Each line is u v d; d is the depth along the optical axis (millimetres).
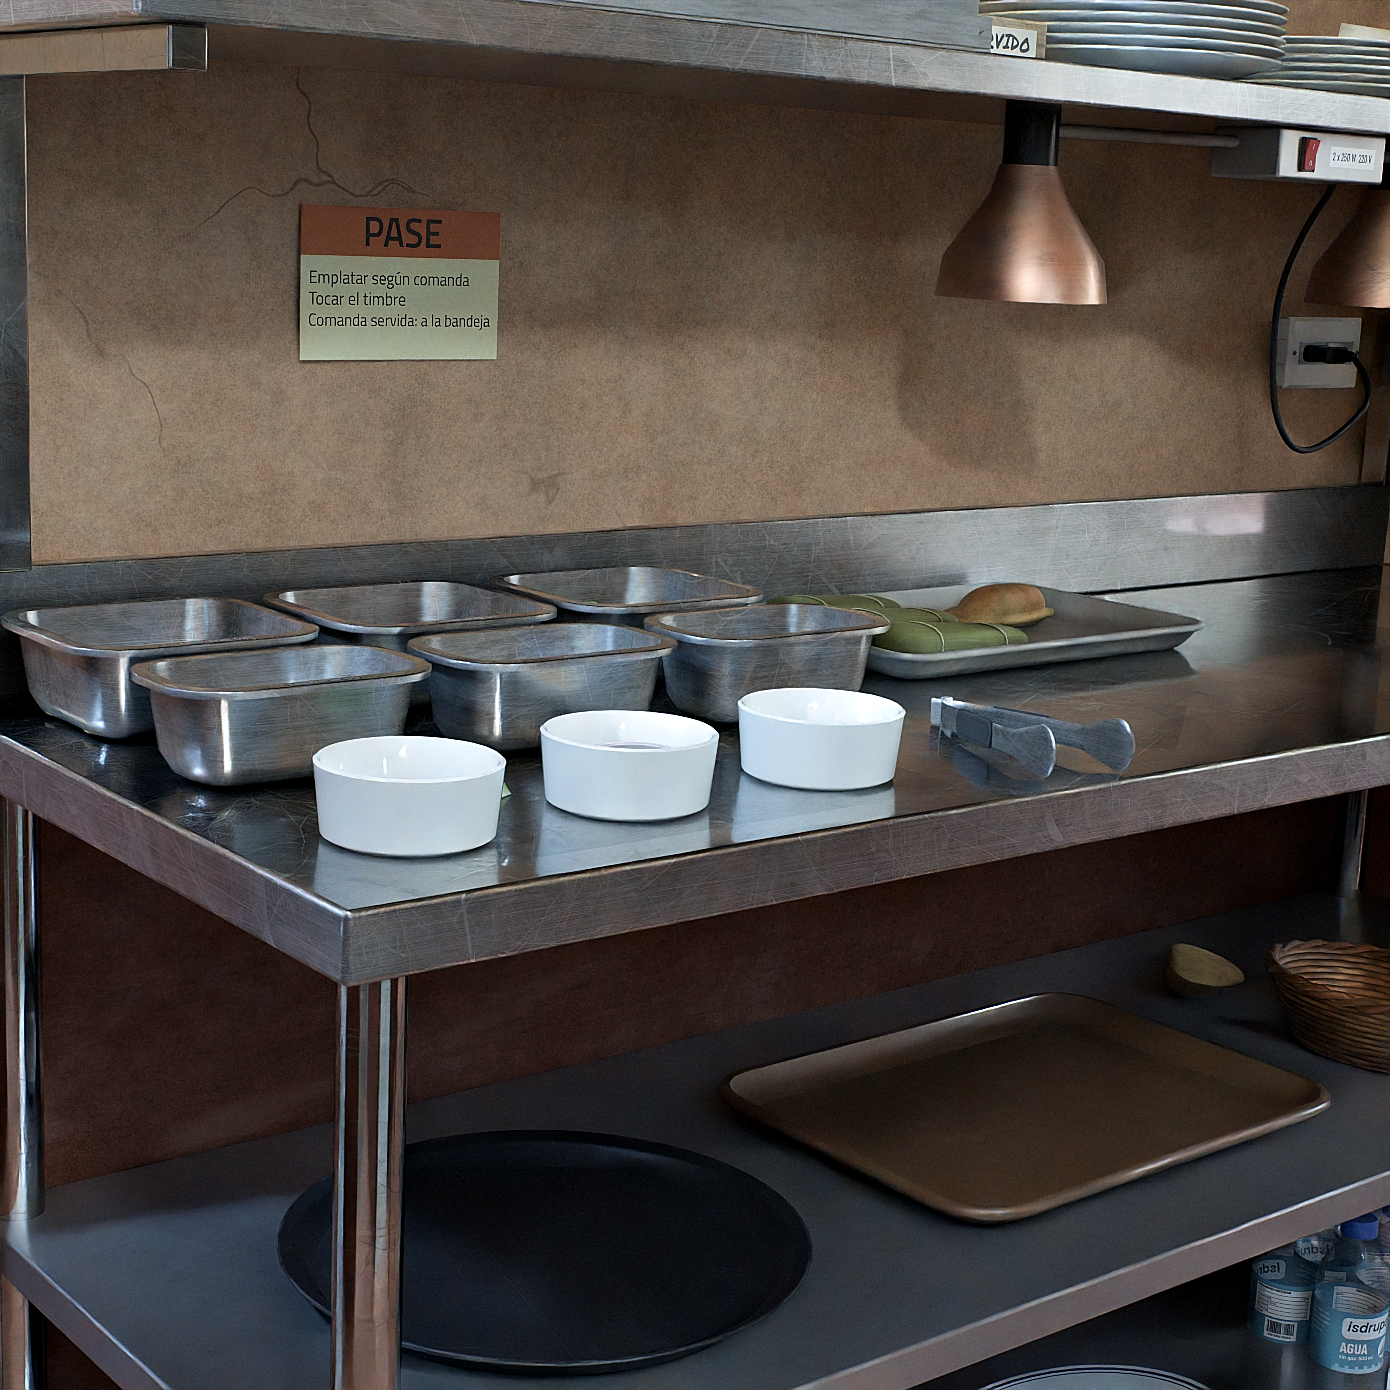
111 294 1579
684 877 1265
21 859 1550
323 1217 1605
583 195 1805
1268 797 1583
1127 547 2254
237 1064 1754
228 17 1253
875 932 2160
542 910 1208
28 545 1527
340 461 1714
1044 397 2170
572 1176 1706
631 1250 1590
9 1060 1575
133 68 1291
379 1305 1216
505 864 1227
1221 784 1548
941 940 2219
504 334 1783
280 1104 1785
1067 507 2190
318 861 1217
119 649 1416
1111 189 2174
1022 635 1838
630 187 1831
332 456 1709
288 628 1539
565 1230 1616
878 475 2056
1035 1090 1922
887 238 2010
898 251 2021
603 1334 1469
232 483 1662
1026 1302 1549
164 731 1353
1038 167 1811
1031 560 2173
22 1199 1597
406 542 1742
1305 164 1868
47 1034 1651
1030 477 2178
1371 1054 1999
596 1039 1972
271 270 1650
